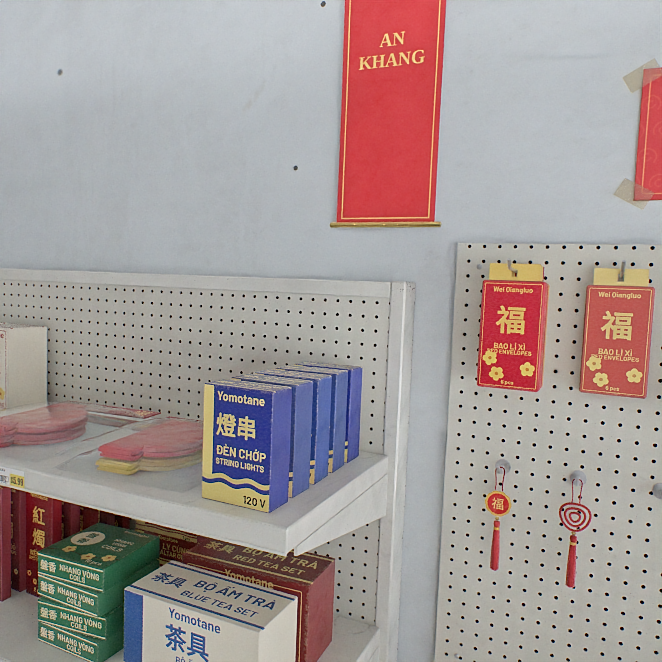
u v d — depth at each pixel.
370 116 1.116
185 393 1.269
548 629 1.027
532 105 1.013
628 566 0.970
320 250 1.190
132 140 1.369
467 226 1.069
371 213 1.126
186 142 1.308
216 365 1.232
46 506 1.137
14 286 1.465
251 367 1.198
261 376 0.898
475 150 1.056
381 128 1.108
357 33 1.118
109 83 1.387
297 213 1.206
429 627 1.139
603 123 0.970
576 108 0.985
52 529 1.134
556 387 1.001
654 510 0.950
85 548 1.024
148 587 0.923
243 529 0.768
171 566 0.993
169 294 1.272
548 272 0.996
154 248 1.360
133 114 1.364
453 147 1.071
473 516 1.070
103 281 1.342
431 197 1.077
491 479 1.053
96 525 1.120
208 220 1.295
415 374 1.123
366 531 1.114
